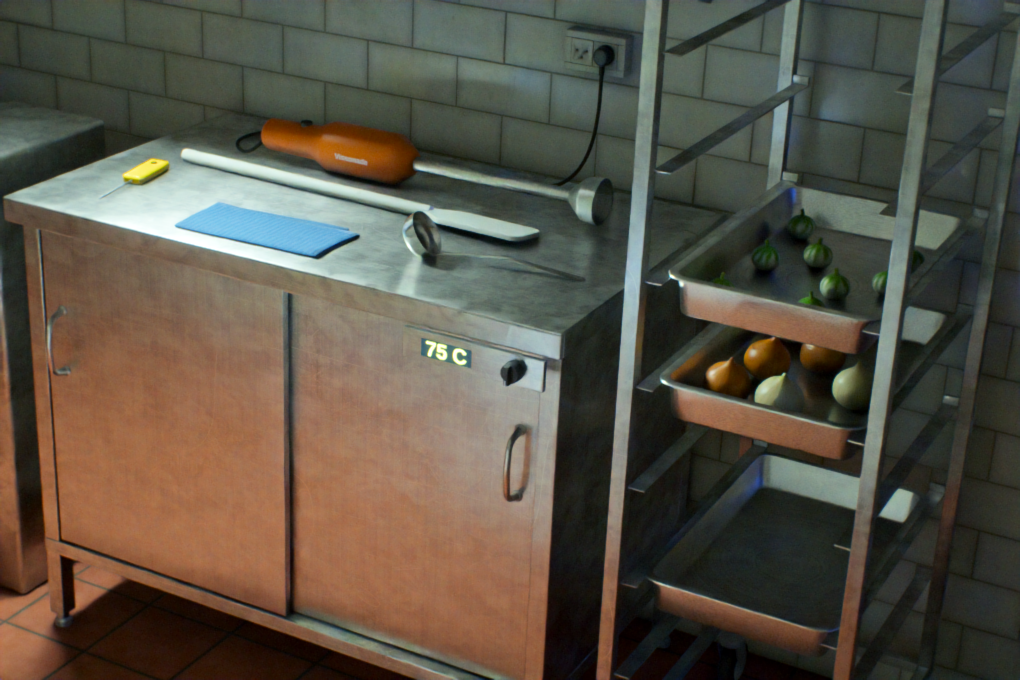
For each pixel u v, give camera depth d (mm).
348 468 3041
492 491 2909
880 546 3040
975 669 3292
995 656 3264
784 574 2940
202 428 3143
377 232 3045
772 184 3057
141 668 3386
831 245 2922
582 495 2935
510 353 2714
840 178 3095
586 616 3080
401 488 2999
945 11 2242
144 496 3271
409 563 3047
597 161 3313
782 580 2922
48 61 3878
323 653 3458
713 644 3544
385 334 2905
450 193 3252
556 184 3289
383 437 2981
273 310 2973
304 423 3054
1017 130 2825
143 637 3484
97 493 3329
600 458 2969
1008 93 2812
